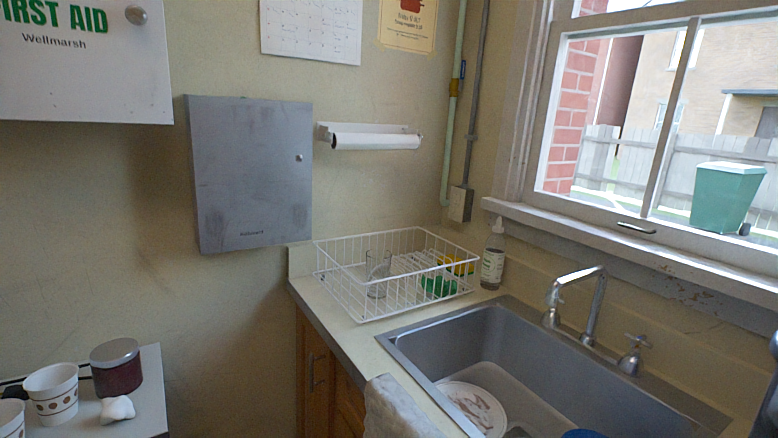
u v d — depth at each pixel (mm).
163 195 905
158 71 730
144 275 928
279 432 1283
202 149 830
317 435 1112
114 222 865
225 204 888
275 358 1197
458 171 1332
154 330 975
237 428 1188
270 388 1216
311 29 984
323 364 997
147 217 899
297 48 977
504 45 1116
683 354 786
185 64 860
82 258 850
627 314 873
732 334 732
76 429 714
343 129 1112
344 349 826
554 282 737
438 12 1189
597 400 839
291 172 955
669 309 819
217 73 899
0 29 603
